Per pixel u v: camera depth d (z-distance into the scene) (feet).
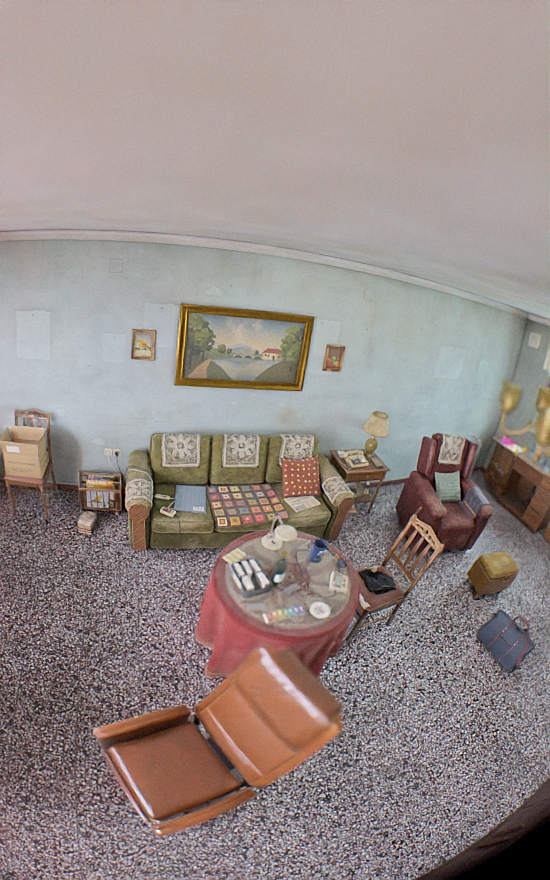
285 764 2.529
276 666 3.222
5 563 7.644
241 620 5.106
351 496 9.719
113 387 10.504
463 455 10.549
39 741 3.327
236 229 6.175
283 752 2.636
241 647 5.173
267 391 11.321
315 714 2.548
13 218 5.184
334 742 3.959
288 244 8.253
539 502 9.587
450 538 9.049
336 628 4.944
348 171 1.604
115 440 11.073
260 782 2.570
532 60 0.280
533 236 1.512
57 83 0.803
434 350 11.919
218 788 2.502
